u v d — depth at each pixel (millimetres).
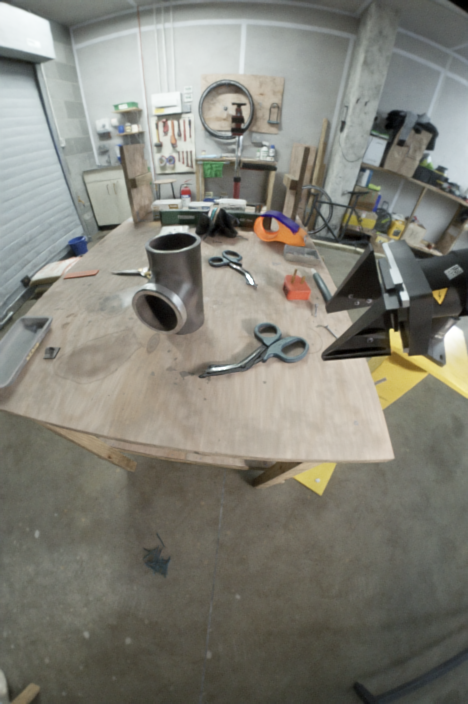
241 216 644
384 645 448
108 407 271
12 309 1576
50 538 693
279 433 258
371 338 179
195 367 314
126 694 353
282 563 706
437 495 816
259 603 610
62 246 2078
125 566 674
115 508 815
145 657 458
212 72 1428
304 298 418
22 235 1525
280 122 1828
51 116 1261
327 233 2646
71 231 2167
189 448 244
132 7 797
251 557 724
